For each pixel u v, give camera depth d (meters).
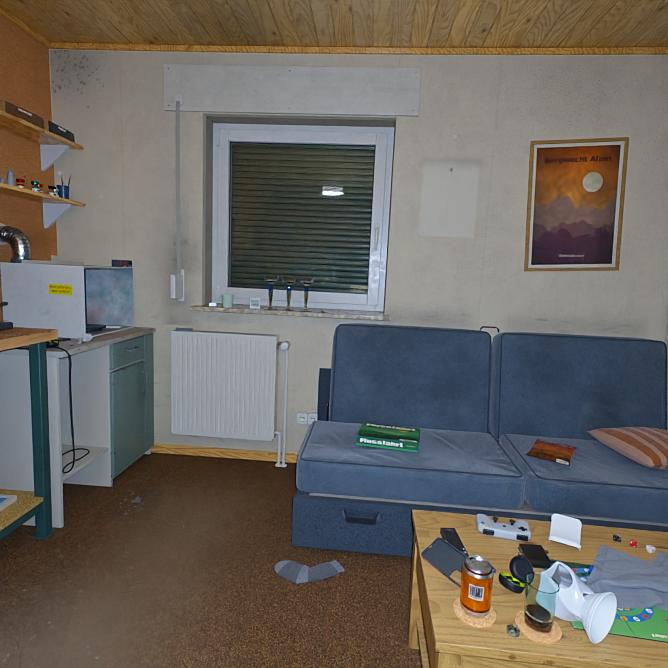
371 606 1.671
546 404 2.391
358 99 2.548
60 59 2.672
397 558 1.956
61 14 2.343
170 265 2.776
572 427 2.372
